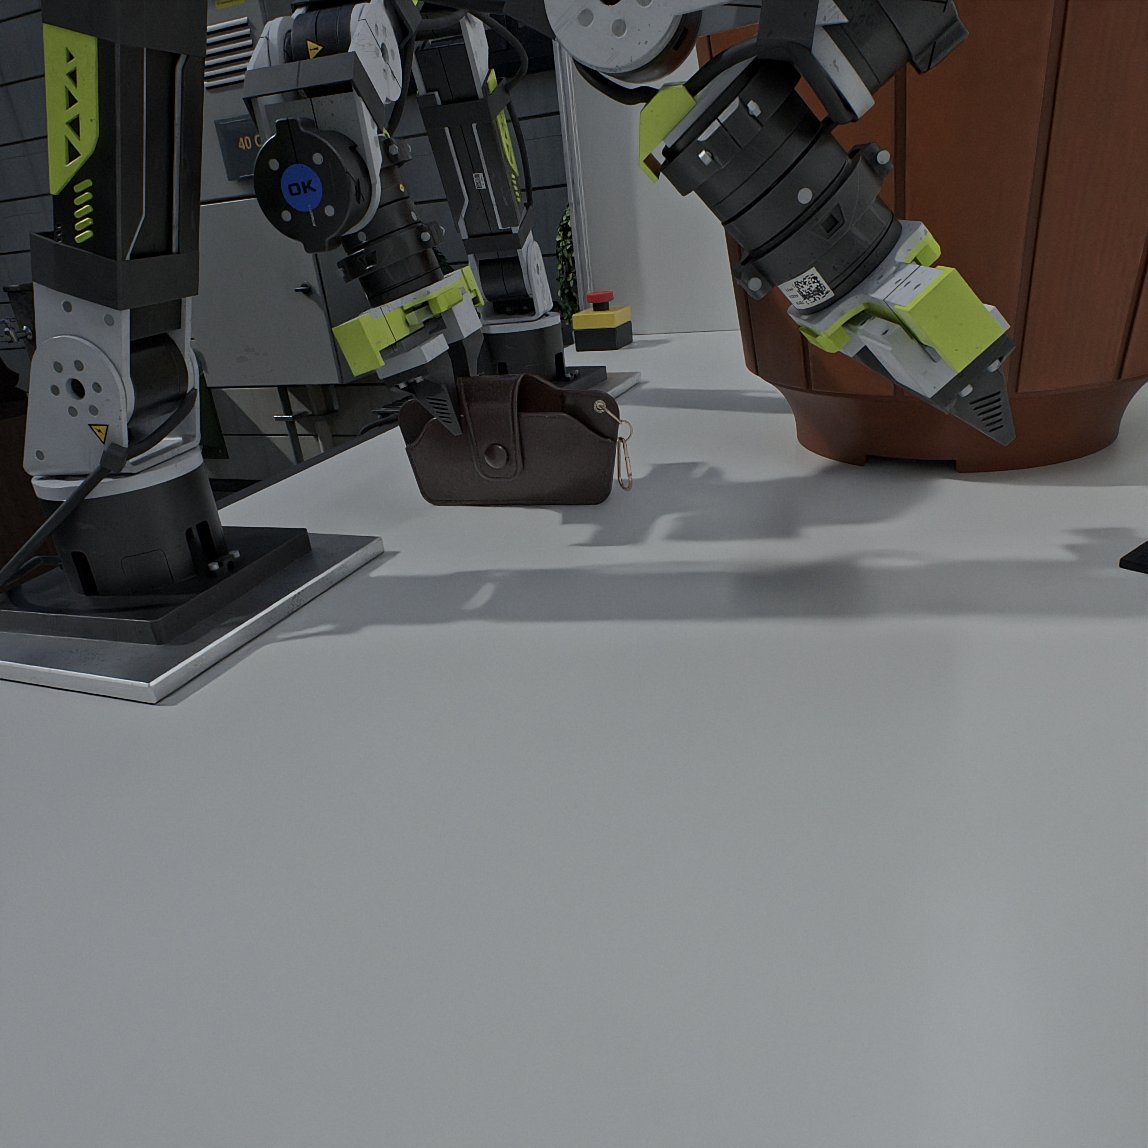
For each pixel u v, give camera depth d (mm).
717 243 1321
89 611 505
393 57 580
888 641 432
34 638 516
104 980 285
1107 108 494
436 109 803
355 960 281
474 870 314
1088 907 270
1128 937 258
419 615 518
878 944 265
